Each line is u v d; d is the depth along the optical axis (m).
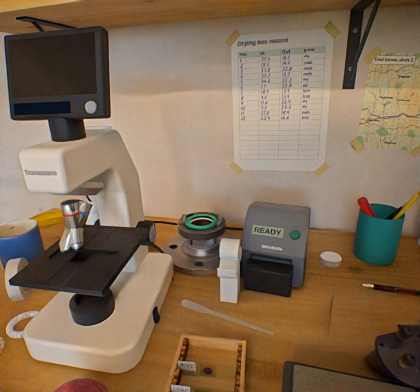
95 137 0.365
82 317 0.387
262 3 0.504
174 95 0.704
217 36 0.634
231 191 0.759
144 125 0.750
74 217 0.356
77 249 0.360
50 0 0.455
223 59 0.648
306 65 0.613
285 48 0.611
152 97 0.719
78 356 0.364
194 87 0.686
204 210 0.798
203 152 0.739
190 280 0.551
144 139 0.765
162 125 0.739
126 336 0.374
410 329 0.327
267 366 0.378
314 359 0.384
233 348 0.397
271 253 0.509
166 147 0.758
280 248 0.507
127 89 0.726
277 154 0.696
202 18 0.614
